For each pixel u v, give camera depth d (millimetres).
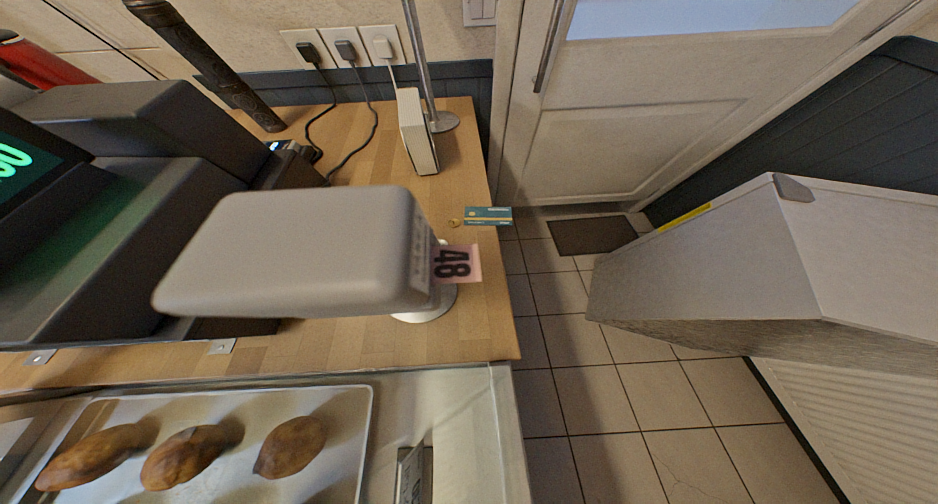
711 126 827
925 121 559
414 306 130
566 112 734
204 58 401
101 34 476
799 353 573
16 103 220
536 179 1072
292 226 105
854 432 658
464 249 178
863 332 354
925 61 548
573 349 1040
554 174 1042
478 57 558
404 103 370
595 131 811
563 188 1161
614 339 1059
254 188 299
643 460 830
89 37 479
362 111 600
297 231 103
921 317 334
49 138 187
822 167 726
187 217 230
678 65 605
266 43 506
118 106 208
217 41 498
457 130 537
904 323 330
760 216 489
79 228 190
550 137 826
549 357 1025
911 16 519
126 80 562
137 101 213
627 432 876
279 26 480
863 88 639
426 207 403
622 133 827
